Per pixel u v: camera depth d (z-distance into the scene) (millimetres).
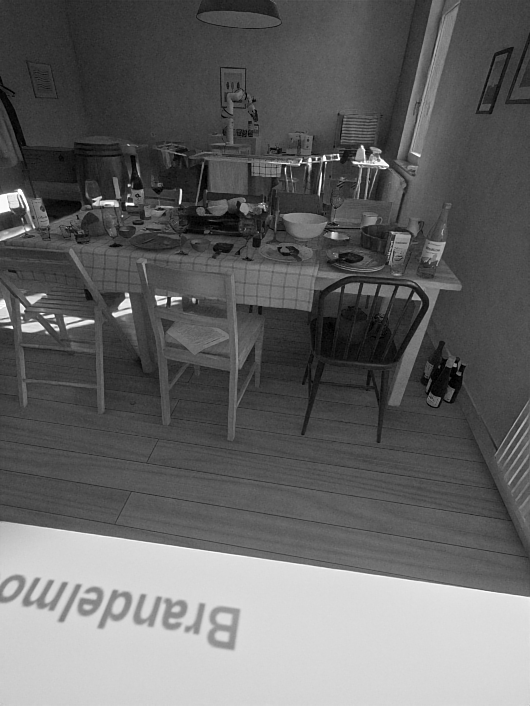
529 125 1687
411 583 89
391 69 5064
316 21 4903
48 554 91
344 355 1527
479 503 1502
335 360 1533
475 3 2560
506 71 1976
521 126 1755
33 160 4582
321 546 1325
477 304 1981
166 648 77
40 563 89
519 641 80
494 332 1771
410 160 4435
